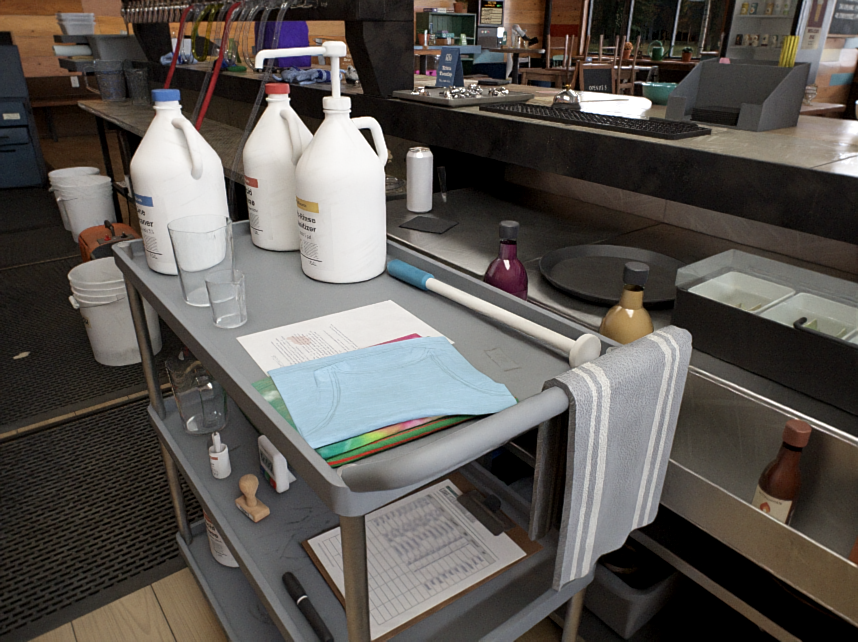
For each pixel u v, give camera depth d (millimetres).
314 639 840
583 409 566
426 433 662
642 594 1160
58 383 2351
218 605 1274
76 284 2324
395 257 1167
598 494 631
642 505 723
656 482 714
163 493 1801
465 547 988
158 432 1248
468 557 969
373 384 736
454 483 1129
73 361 2500
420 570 944
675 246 1366
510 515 1061
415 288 1044
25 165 5062
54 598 1464
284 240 1189
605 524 682
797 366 806
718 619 1307
